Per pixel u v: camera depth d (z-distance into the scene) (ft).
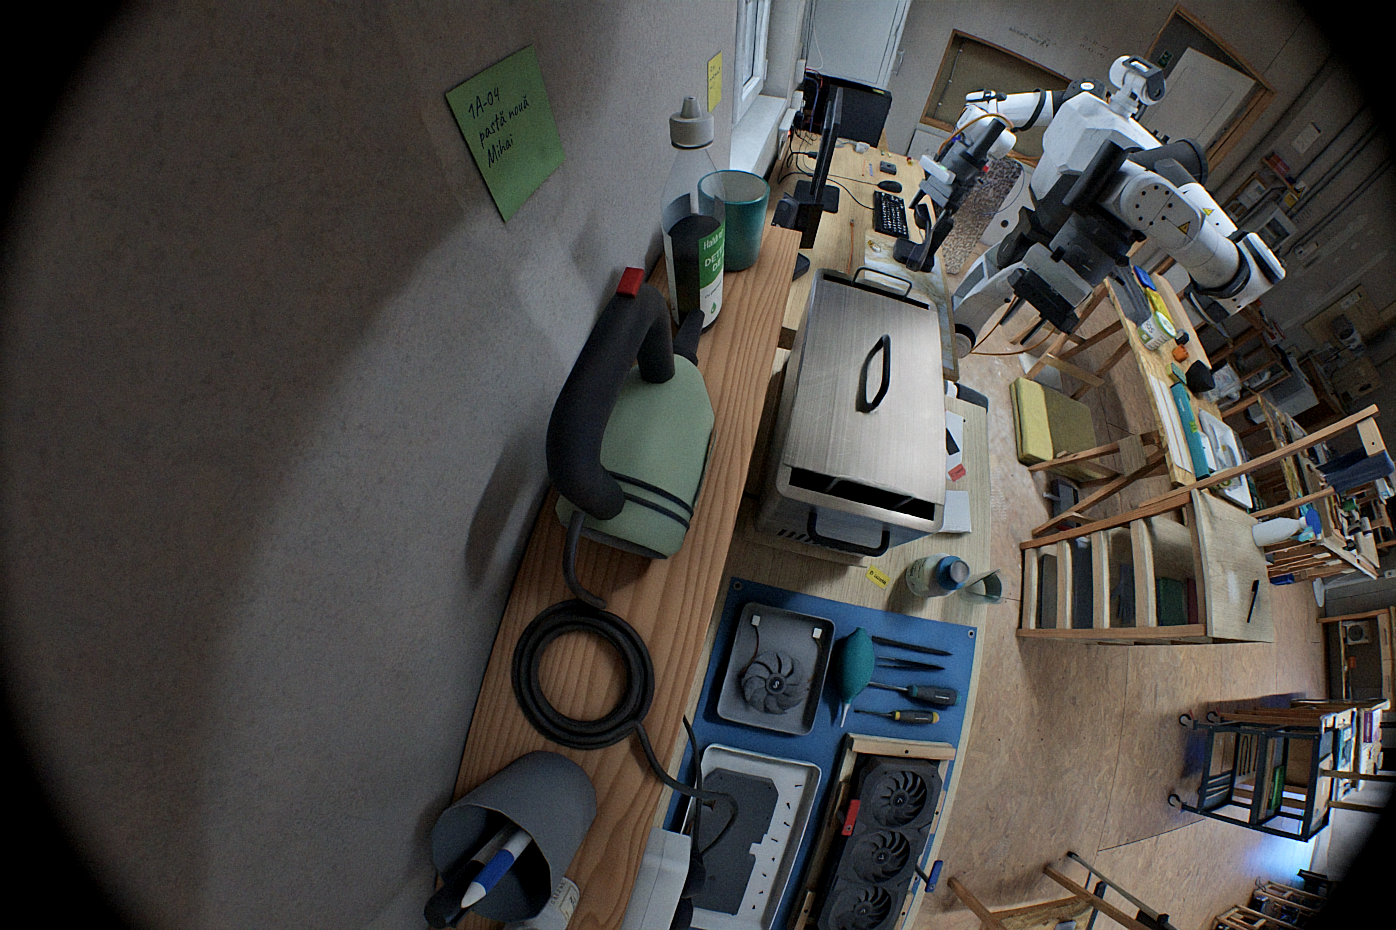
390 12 0.197
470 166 0.442
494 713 0.789
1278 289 3.670
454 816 0.498
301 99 0.175
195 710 0.169
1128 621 2.790
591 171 0.764
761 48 3.066
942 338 2.979
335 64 0.185
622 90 0.727
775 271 1.372
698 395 0.844
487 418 0.701
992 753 3.586
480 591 0.786
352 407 0.389
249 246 0.198
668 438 0.765
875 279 3.233
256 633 0.266
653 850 0.744
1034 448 4.955
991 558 4.629
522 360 0.768
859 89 4.412
